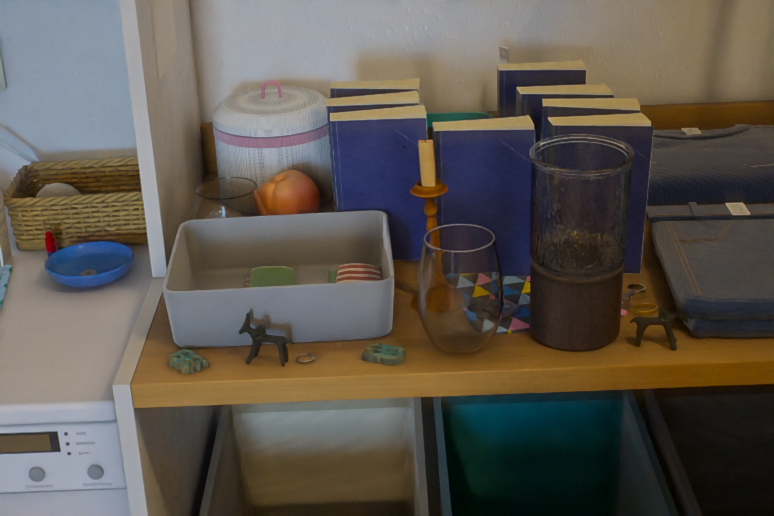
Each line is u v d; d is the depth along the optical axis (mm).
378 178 1473
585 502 1921
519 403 1855
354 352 1311
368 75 1795
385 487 1908
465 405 1856
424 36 1773
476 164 1406
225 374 1278
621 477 1875
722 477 1906
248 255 1492
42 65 1785
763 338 1304
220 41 1774
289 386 1269
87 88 1799
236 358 1309
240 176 1650
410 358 1294
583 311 1271
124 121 1819
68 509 1369
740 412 1864
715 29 1773
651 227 1498
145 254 1652
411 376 1266
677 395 1851
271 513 1924
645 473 1702
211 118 1819
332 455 1886
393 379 1267
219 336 1322
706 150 1672
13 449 1327
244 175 1646
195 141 1756
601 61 1790
